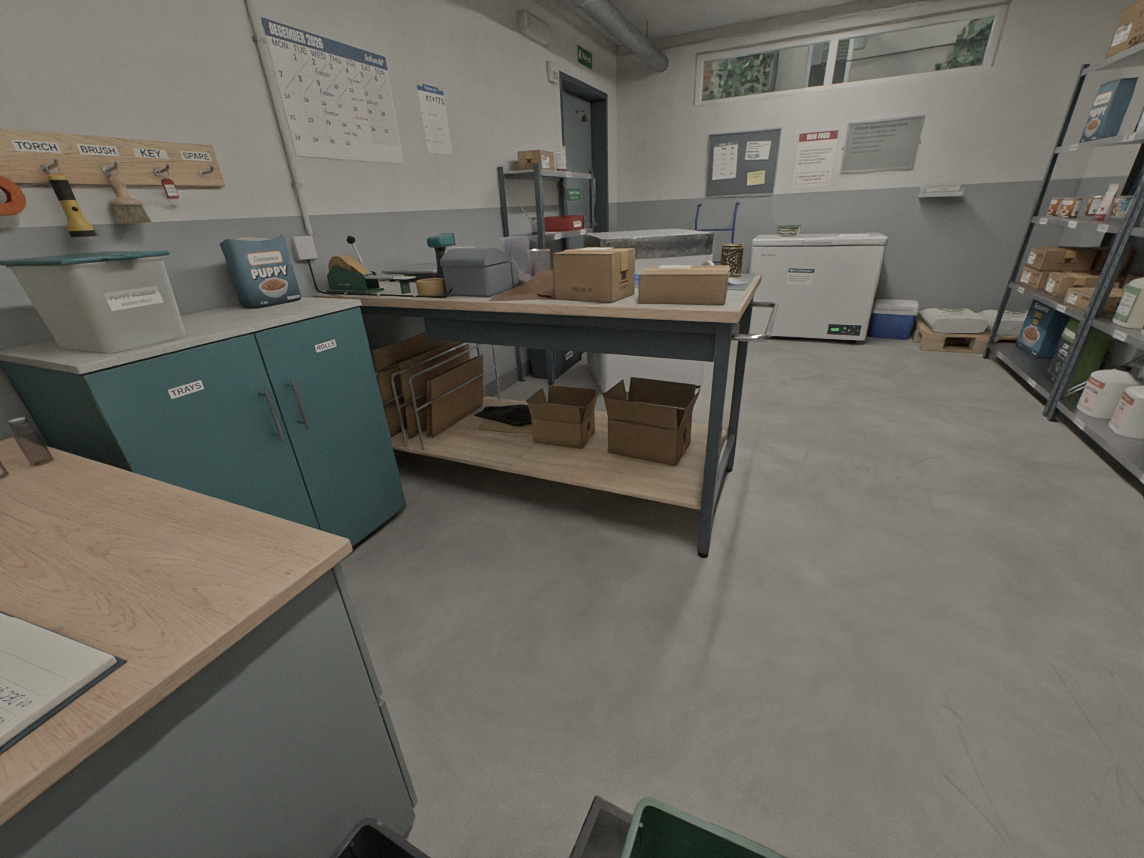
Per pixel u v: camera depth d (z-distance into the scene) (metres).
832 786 1.058
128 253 1.125
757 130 4.235
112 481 0.914
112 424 1.117
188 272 1.582
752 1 3.564
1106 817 0.984
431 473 2.413
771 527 1.894
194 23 1.501
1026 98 3.514
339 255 2.089
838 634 1.421
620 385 2.095
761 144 4.270
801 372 3.529
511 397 3.335
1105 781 1.042
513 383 3.587
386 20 2.137
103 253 1.185
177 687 0.525
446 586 1.679
